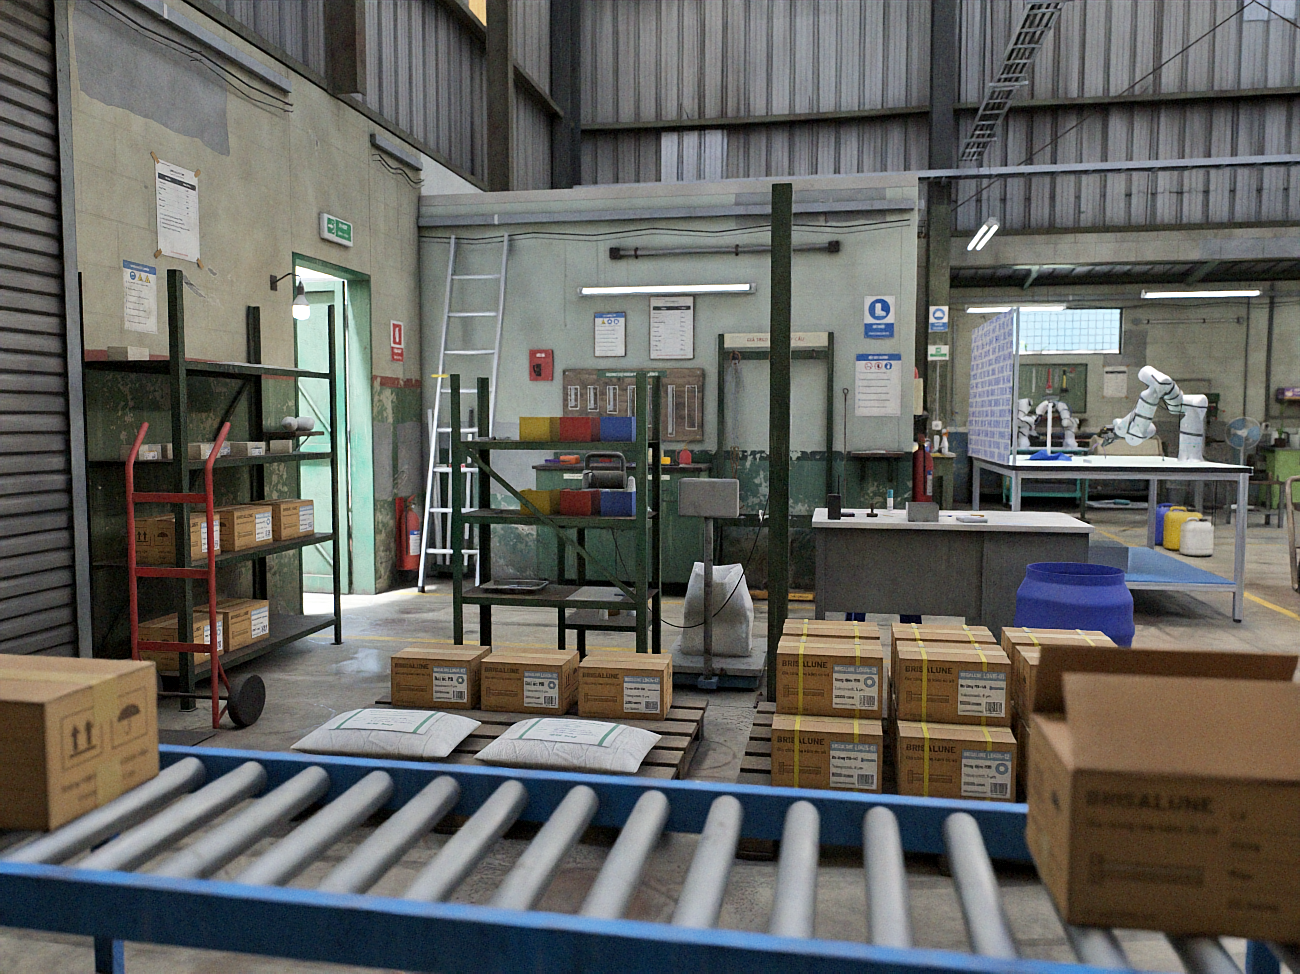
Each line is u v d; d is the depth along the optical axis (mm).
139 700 1499
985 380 6778
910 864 2629
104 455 4162
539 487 6631
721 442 6841
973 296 13945
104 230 4144
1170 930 1073
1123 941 2243
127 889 1175
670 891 2477
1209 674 1225
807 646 2933
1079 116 10473
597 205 6962
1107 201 10449
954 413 14049
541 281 7073
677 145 11240
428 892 1178
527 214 7019
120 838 1316
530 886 1198
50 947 2212
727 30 11070
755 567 6925
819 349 6745
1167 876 1070
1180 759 1068
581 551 3938
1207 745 1071
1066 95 10457
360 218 6339
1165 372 13549
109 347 4040
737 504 4141
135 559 3739
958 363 14042
